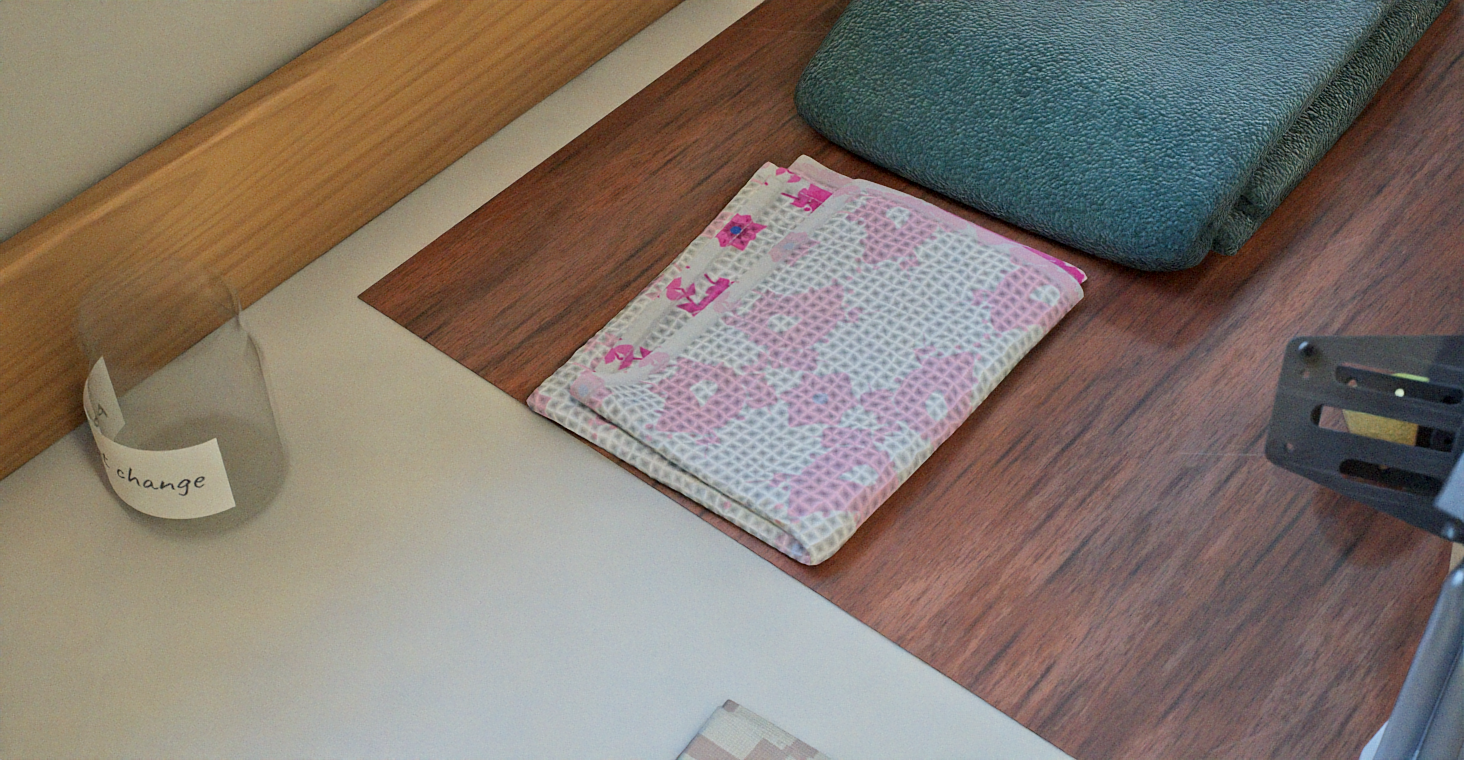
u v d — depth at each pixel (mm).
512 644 812
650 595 828
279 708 792
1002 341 902
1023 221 960
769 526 839
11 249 832
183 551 848
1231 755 768
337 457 883
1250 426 885
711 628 816
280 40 913
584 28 1051
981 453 877
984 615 816
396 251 975
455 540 850
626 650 809
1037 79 969
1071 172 947
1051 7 1006
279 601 829
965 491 862
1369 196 989
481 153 1025
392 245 978
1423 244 964
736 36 1088
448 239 979
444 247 975
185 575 839
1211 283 948
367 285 959
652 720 786
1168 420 888
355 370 920
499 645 812
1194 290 945
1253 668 796
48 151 838
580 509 860
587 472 875
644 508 860
